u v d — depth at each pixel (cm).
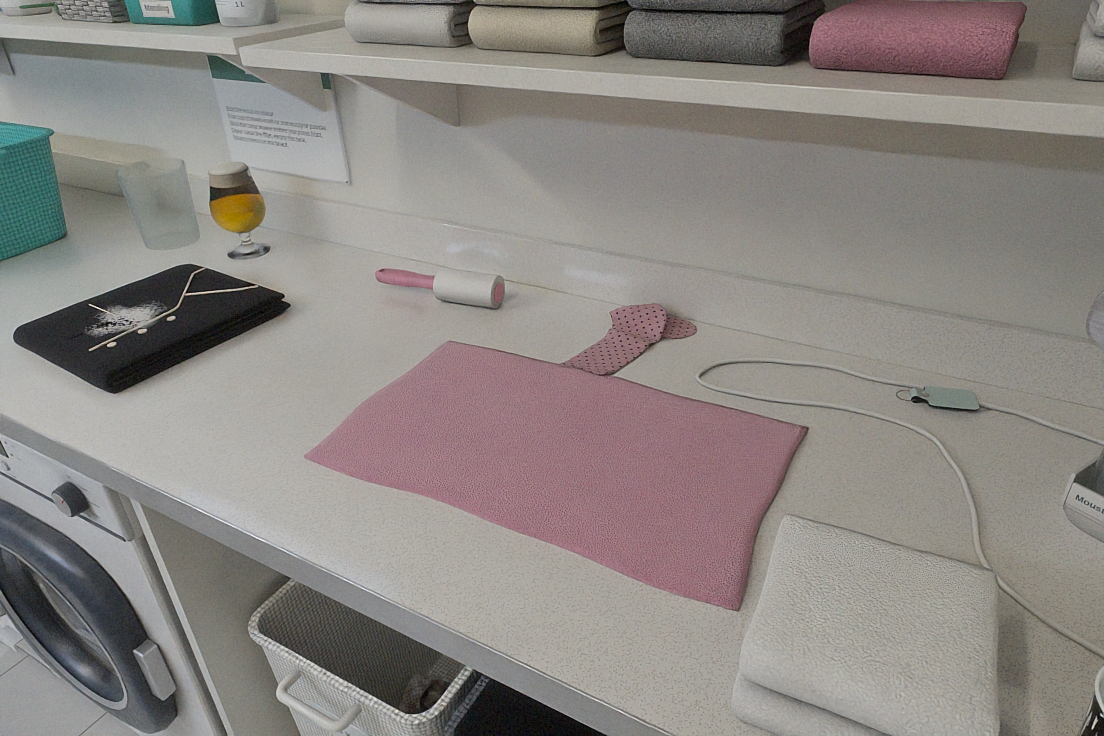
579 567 71.2
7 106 183.2
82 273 135.8
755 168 99.1
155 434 92.2
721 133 99.2
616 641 63.9
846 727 52.4
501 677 64.8
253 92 138.0
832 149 93.2
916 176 89.9
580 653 63.0
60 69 165.5
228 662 120.6
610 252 115.3
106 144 169.9
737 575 69.1
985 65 61.8
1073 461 82.0
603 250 116.0
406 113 123.6
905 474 81.1
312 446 89.0
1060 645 62.1
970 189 87.7
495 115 115.2
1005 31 60.4
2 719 161.6
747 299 106.4
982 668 50.4
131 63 152.5
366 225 137.7
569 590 68.9
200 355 108.6
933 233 91.9
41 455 104.6
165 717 127.5
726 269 107.8
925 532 73.6
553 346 107.4
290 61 90.7
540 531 74.8
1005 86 60.6
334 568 72.2
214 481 84.0
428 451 86.7
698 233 107.4
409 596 68.9
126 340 105.8
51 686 168.3
